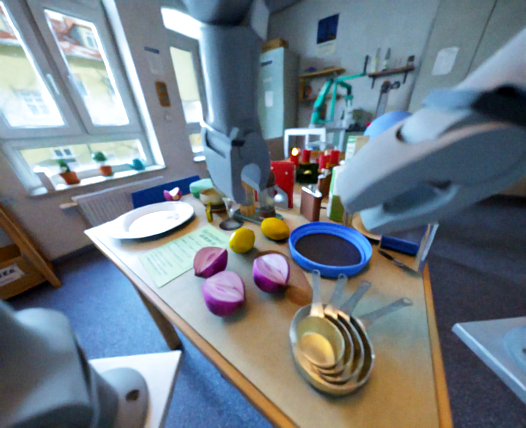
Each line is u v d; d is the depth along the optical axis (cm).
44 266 126.9
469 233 167.0
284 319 28.5
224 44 17.2
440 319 98.6
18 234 114.2
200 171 258.7
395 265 37.6
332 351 23.8
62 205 147.3
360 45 245.0
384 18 222.8
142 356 23.5
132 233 54.1
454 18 169.4
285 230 45.2
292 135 335.7
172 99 205.1
